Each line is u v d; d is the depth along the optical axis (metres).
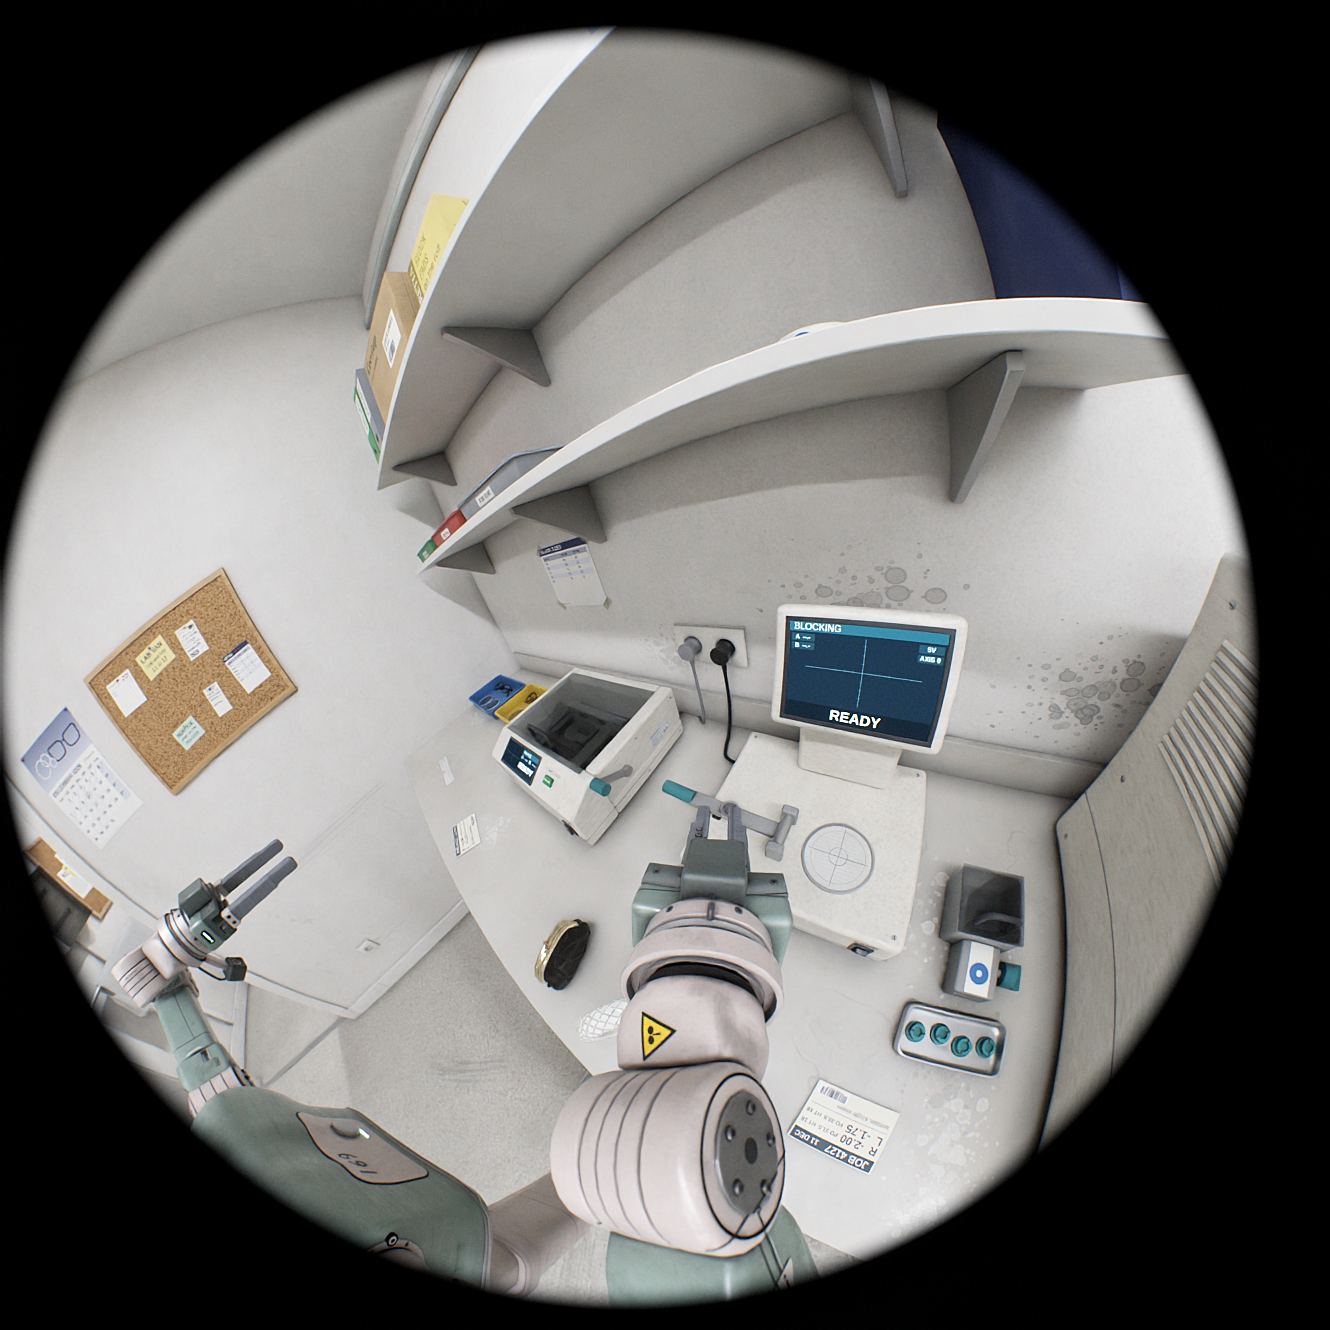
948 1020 0.116
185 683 0.401
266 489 0.519
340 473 0.688
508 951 0.360
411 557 0.944
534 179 0.090
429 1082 0.496
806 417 0.263
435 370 0.361
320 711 0.762
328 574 0.736
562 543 0.674
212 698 0.472
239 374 0.316
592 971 0.317
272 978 0.469
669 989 0.076
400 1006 0.778
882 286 0.122
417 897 1.031
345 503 0.728
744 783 0.429
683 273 0.212
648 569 0.566
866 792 0.335
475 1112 0.419
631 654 0.759
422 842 1.062
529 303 0.290
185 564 0.369
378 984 0.814
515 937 0.379
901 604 0.310
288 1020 0.570
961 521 0.211
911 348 0.080
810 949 0.260
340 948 0.731
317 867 0.722
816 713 0.316
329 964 0.676
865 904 0.229
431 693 1.073
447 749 0.932
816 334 0.099
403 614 0.957
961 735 0.319
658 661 0.708
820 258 0.133
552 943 0.301
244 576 0.526
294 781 0.689
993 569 0.207
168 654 0.353
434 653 1.066
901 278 0.105
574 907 0.409
